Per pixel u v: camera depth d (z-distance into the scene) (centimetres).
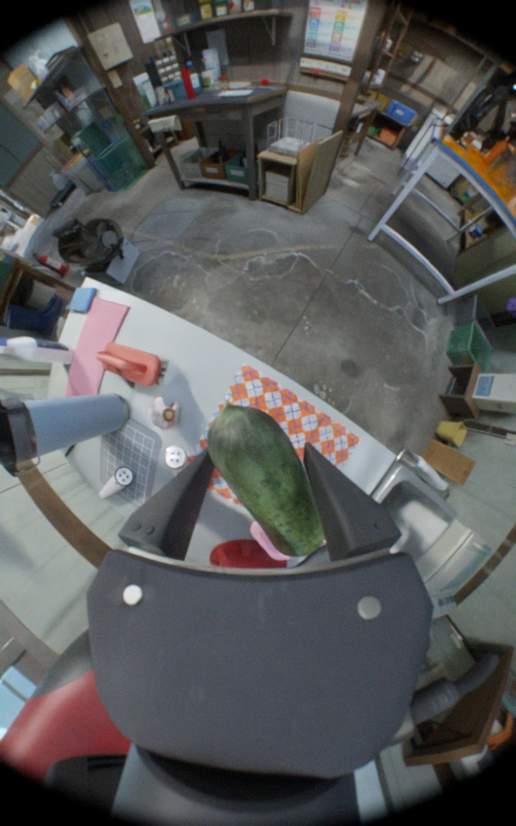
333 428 28.6
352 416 106.3
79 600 11.2
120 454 32.5
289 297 99.6
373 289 93.0
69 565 15.4
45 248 99.8
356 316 97.5
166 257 99.7
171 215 92.8
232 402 29.2
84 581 15.0
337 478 7.1
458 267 67.9
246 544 32.1
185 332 28.6
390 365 99.6
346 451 28.9
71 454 34.9
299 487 9.5
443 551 28.8
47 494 23.3
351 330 99.2
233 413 9.5
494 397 47.7
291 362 105.1
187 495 7.3
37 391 43.7
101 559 21.6
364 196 75.4
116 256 76.1
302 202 76.6
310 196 69.4
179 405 28.7
